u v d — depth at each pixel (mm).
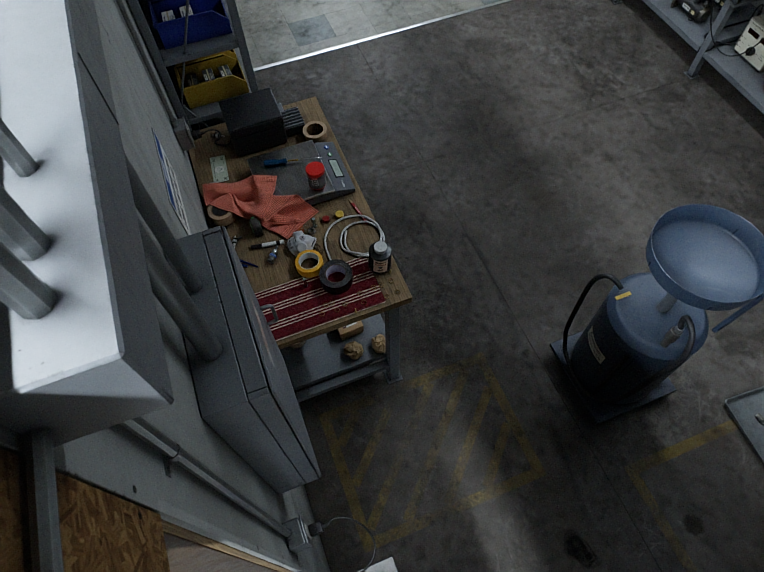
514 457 2676
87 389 376
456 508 2568
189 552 843
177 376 923
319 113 2668
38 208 422
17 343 364
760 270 1919
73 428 413
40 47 521
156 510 620
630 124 3766
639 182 3507
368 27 4387
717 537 2470
